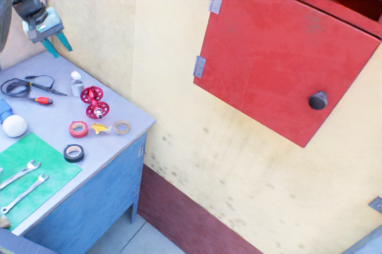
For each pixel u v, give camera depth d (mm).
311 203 848
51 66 1126
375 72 574
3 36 477
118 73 1051
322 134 712
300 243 967
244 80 608
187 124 980
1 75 1050
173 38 820
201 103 890
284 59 536
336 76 499
